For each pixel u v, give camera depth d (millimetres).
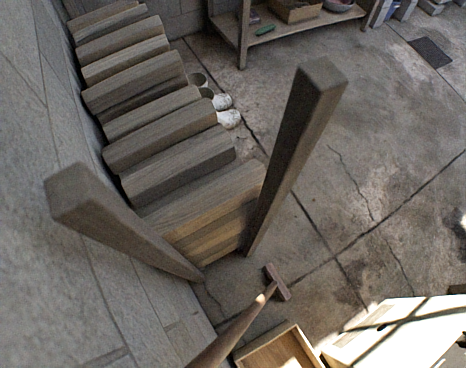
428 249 1329
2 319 130
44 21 609
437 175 1514
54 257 233
